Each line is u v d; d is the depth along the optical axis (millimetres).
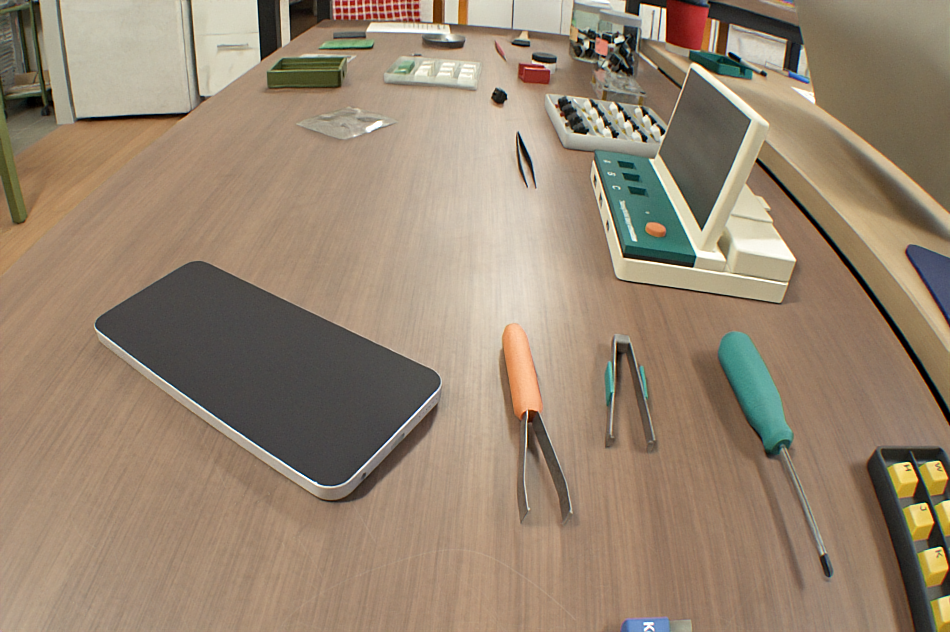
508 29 1063
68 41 2860
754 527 191
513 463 231
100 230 399
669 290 329
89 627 169
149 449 239
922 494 174
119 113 3076
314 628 175
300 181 453
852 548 171
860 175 475
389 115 584
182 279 324
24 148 2905
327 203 421
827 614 150
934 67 327
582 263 353
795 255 366
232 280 322
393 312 315
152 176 474
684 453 228
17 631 163
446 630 173
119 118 3180
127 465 231
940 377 244
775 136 546
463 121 570
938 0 272
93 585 183
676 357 279
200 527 208
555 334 298
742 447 226
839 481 201
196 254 367
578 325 303
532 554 196
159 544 200
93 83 2991
